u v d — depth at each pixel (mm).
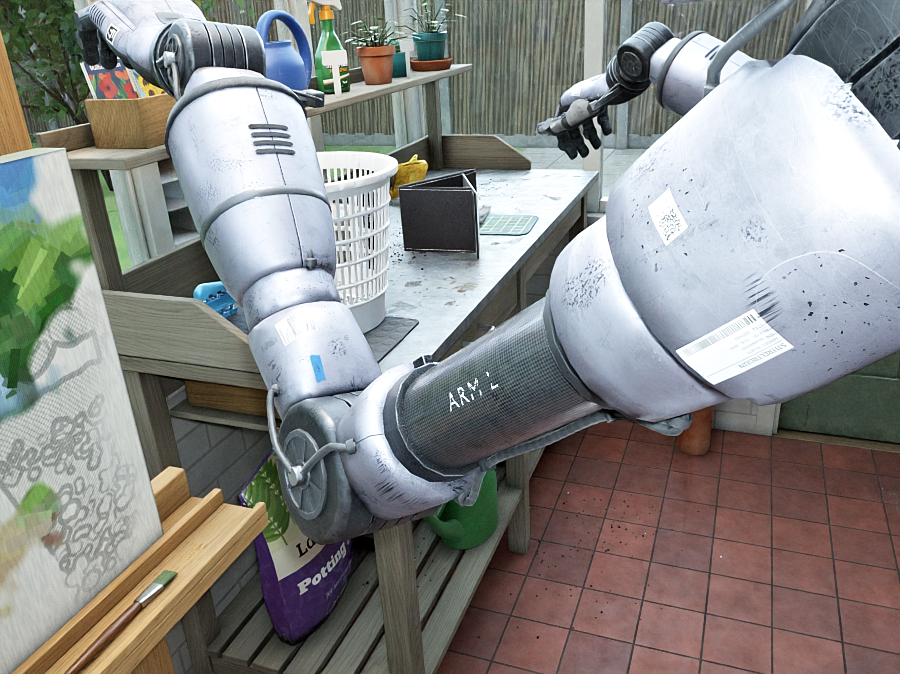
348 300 1342
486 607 1942
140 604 865
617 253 328
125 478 895
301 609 1547
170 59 773
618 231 330
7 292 726
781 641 1789
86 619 838
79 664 786
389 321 1346
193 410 1396
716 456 2508
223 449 1755
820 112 256
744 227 280
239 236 682
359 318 1279
